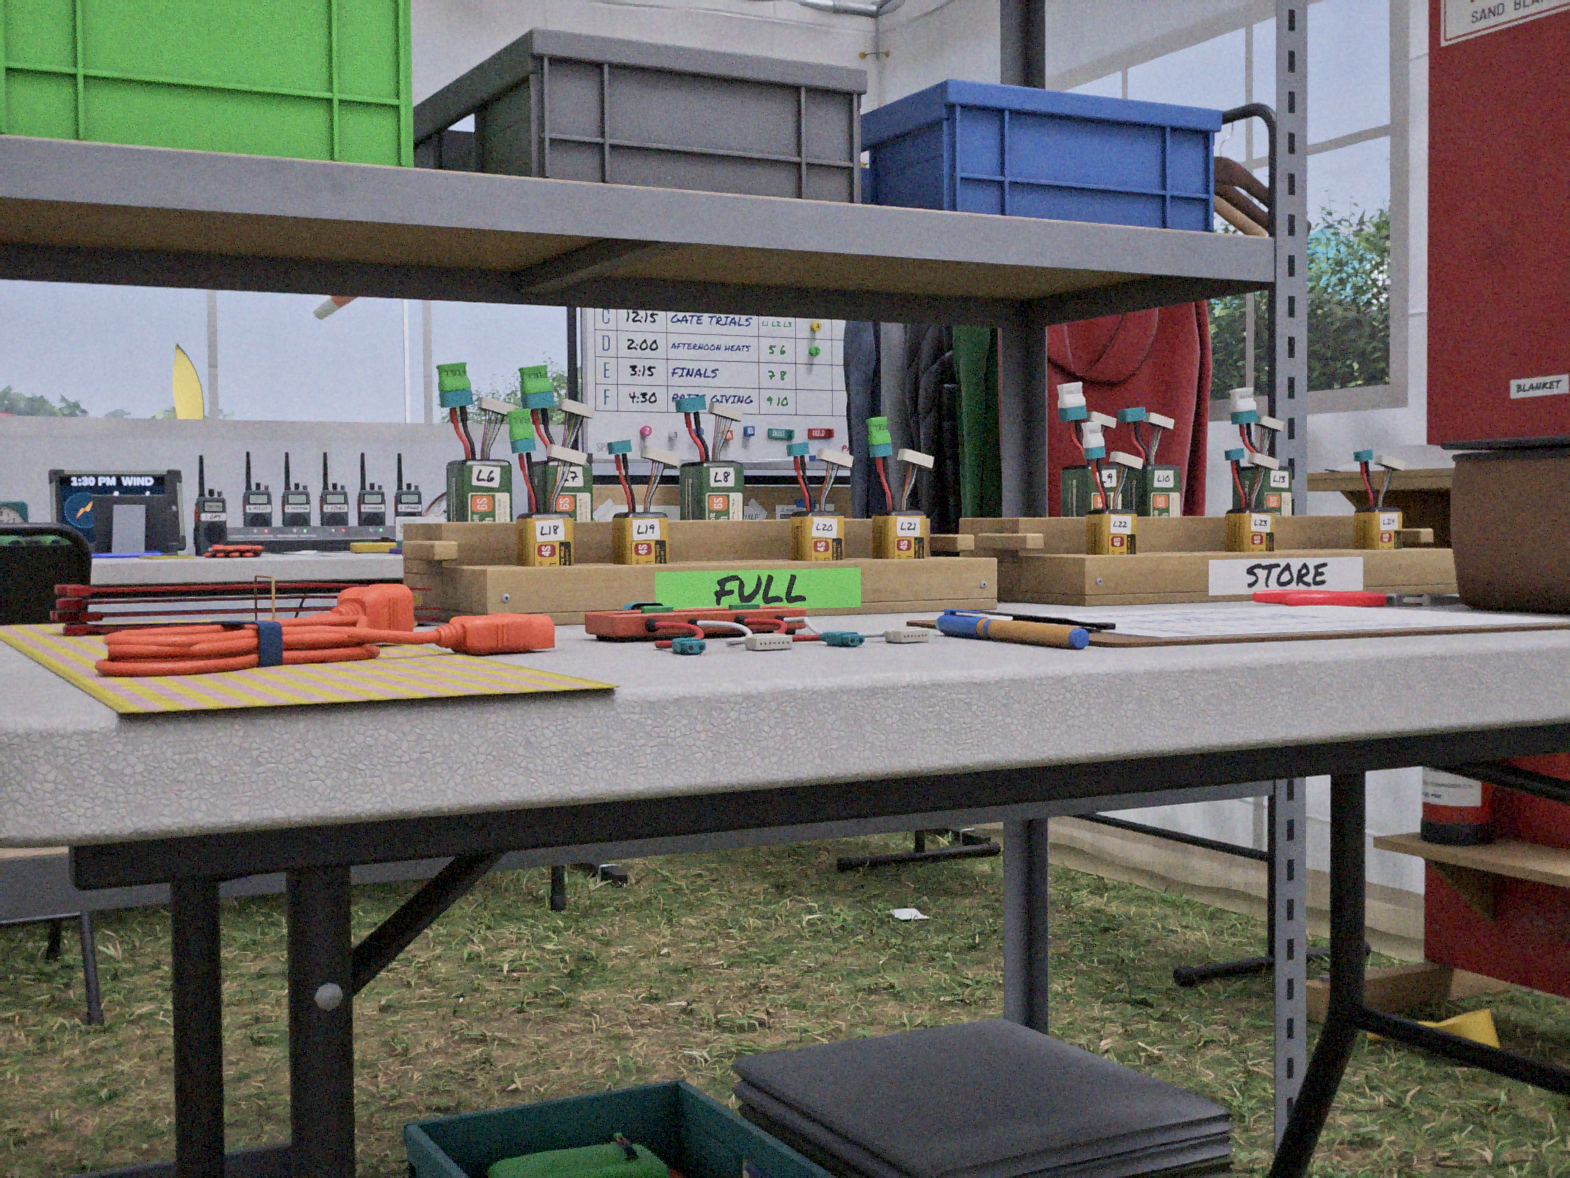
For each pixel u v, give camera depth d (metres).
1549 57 2.858
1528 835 2.929
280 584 1.123
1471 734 1.016
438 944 3.568
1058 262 1.636
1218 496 3.847
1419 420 3.362
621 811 0.787
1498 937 2.986
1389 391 3.421
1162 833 3.559
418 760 0.685
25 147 1.248
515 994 3.186
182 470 4.224
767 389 4.507
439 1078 2.708
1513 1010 3.032
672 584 1.186
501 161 1.525
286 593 3.556
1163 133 1.726
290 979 0.813
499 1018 3.033
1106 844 4.207
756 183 1.539
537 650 0.931
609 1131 1.913
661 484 4.402
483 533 1.215
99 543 3.736
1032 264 1.623
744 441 4.482
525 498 4.599
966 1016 3.022
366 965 0.835
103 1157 2.381
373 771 0.678
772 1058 1.976
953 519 3.857
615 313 4.320
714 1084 2.669
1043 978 2.173
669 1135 1.944
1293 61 1.749
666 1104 1.942
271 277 1.769
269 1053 2.843
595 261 1.684
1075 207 1.686
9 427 4.051
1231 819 3.833
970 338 3.692
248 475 4.011
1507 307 2.940
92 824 0.634
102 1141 2.443
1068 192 1.682
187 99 1.329
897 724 0.779
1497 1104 2.518
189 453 4.229
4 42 1.273
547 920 3.775
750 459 4.488
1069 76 4.261
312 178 1.336
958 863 4.361
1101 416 1.507
